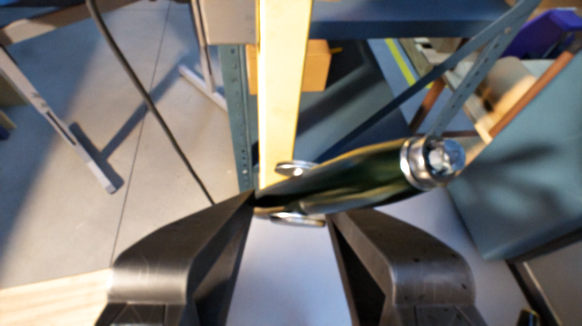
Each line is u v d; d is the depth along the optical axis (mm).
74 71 1595
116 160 1270
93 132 1354
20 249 1029
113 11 1972
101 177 1148
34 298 392
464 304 68
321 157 654
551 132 201
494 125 740
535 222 217
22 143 1296
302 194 100
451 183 307
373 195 72
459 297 67
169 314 67
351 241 99
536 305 264
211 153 1319
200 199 1181
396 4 435
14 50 1674
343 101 804
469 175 280
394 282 67
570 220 196
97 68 1620
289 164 115
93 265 1011
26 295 393
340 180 80
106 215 1120
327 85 840
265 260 263
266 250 268
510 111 689
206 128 1405
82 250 1038
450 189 308
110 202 1152
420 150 60
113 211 1131
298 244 273
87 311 386
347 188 78
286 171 122
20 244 1039
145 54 1716
